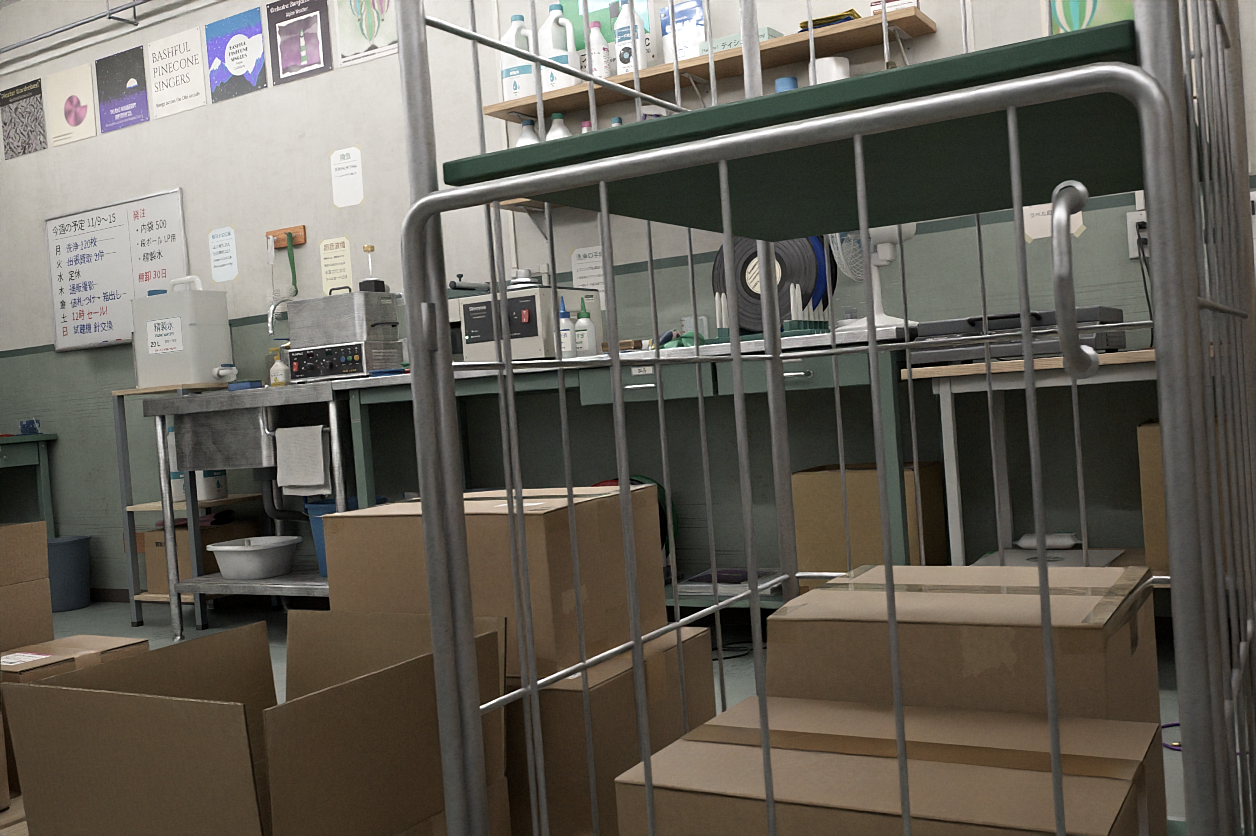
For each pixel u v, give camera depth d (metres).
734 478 3.704
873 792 0.938
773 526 3.647
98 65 5.099
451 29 1.056
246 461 4.039
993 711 1.162
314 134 4.503
